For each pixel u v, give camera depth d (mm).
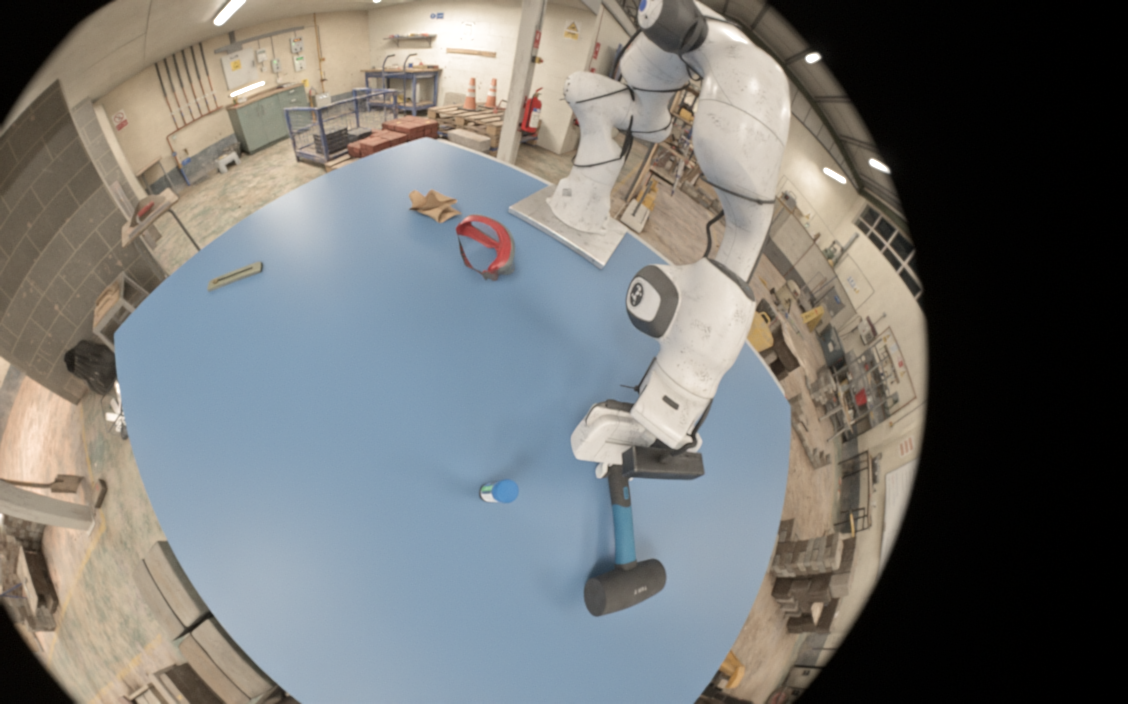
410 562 303
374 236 568
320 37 2166
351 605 269
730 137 94
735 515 296
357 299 486
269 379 410
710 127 108
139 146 1534
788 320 1261
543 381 426
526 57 1300
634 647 212
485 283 513
